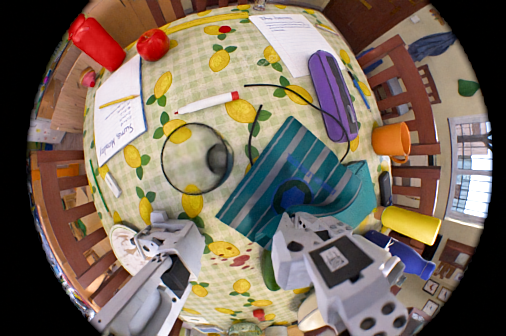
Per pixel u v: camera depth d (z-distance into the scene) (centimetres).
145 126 18.9
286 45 23.4
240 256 22.8
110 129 16.9
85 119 14.6
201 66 20.8
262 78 22.8
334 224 9.9
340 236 6.3
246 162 22.7
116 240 16.5
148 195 19.8
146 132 19.5
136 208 19.2
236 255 22.7
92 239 14.0
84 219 41.1
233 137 22.3
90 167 16.0
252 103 22.6
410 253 12.0
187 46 20.0
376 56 25.3
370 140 27.5
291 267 6.6
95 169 16.5
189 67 20.4
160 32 13.2
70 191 53.8
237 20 21.4
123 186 18.6
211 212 21.9
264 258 20.2
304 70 24.1
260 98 22.8
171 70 19.8
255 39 22.3
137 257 18.1
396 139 19.4
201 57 20.7
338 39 26.2
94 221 53.7
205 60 20.9
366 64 31.3
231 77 21.9
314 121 24.6
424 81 45.6
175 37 19.1
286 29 23.3
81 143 63.3
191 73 20.6
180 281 8.5
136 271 17.3
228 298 22.5
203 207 21.7
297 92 23.9
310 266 5.1
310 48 24.3
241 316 23.2
